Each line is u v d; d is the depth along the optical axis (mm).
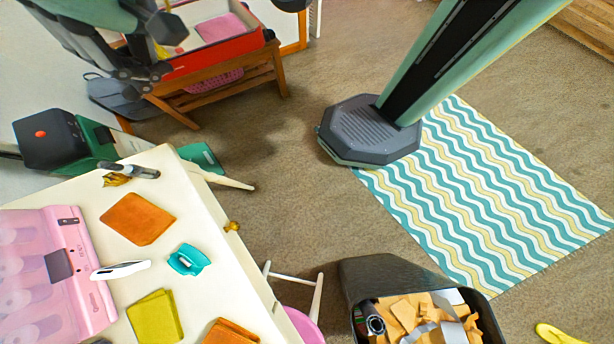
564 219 1055
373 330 458
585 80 1328
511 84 1333
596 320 918
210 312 336
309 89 1362
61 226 342
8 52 824
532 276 979
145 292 348
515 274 981
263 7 1086
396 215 1084
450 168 1158
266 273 884
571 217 1057
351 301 579
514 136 1215
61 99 944
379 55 1439
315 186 1149
